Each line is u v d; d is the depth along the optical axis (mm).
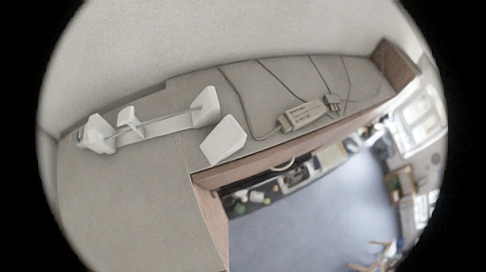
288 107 431
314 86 484
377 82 593
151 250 236
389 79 623
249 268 1755
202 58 435
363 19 402
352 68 592
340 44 554
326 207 2267
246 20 359
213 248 262
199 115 338
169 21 279
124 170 308
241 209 1151
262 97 437
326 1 324
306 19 396
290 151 428
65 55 150
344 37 511
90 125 236
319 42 518
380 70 668
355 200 2329
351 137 1781
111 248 206
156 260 226
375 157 2787
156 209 283
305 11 363
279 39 461
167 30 300
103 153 315
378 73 647
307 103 400
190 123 375
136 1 185
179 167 332
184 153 347
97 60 248
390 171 2590
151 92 463
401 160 2218
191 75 452
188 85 434
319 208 2257
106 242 210
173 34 319
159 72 409
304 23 412
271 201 1402
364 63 655
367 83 562
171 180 317
